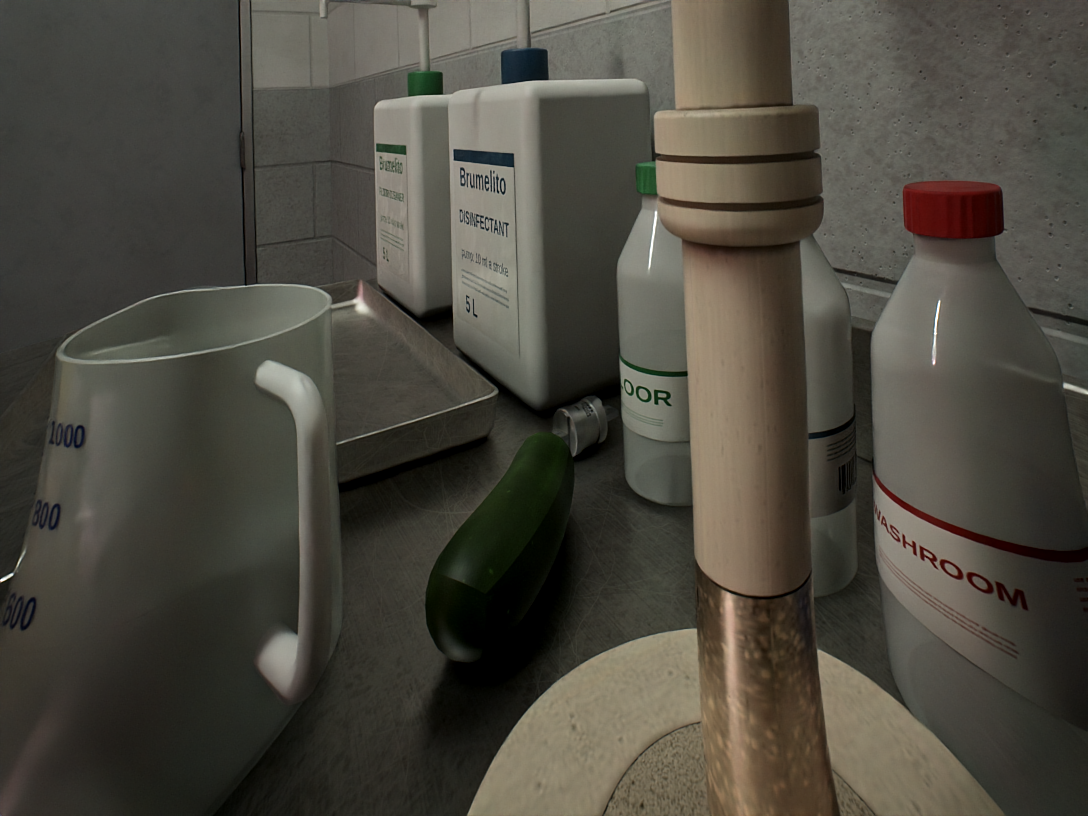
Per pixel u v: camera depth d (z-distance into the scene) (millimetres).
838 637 290
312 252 1959
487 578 279
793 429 156
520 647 291
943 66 398
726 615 156
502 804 205
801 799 152
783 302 156
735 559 155
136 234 1705
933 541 242
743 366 155
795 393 157
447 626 272
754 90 157
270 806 250
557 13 800
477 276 601
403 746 254
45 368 596
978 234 251
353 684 280
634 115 575
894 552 257
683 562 342
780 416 155
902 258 423
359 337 715
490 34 974
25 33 1603
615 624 302
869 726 225
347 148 1802
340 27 1857
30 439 530
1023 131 359
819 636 290
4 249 1573
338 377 606
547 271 518
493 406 484
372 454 433
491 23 971
